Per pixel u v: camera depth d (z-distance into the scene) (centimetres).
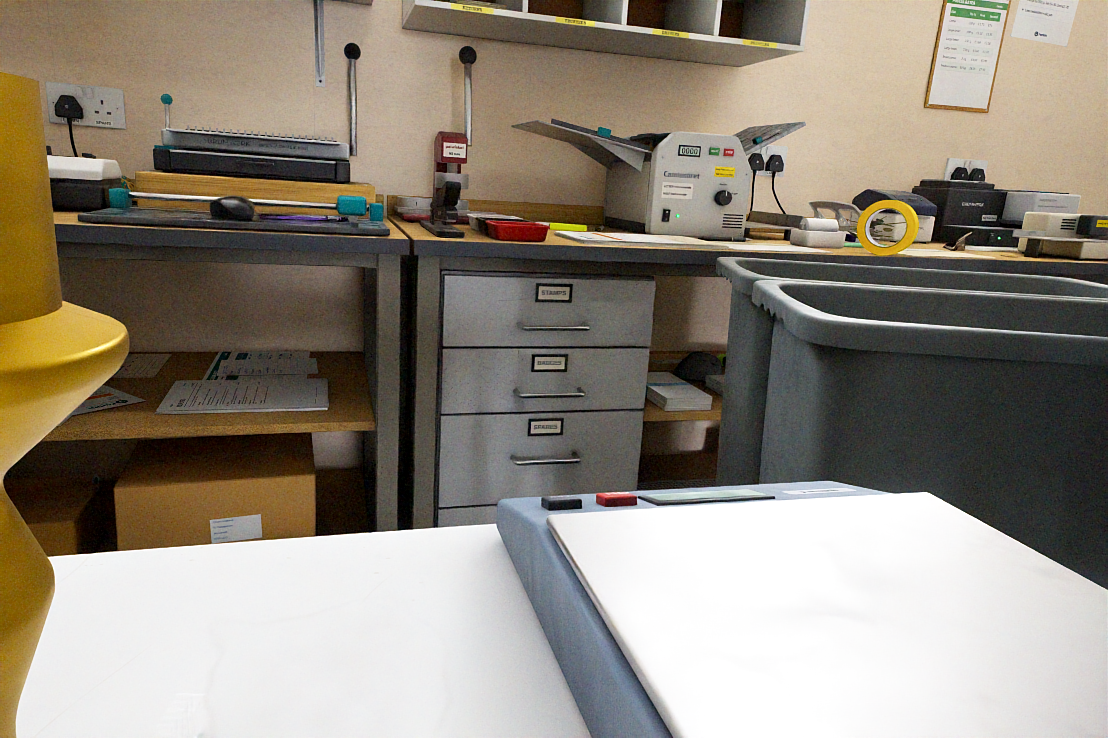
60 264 179.3
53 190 134.9
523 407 148.3
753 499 36.1
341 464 208.8
